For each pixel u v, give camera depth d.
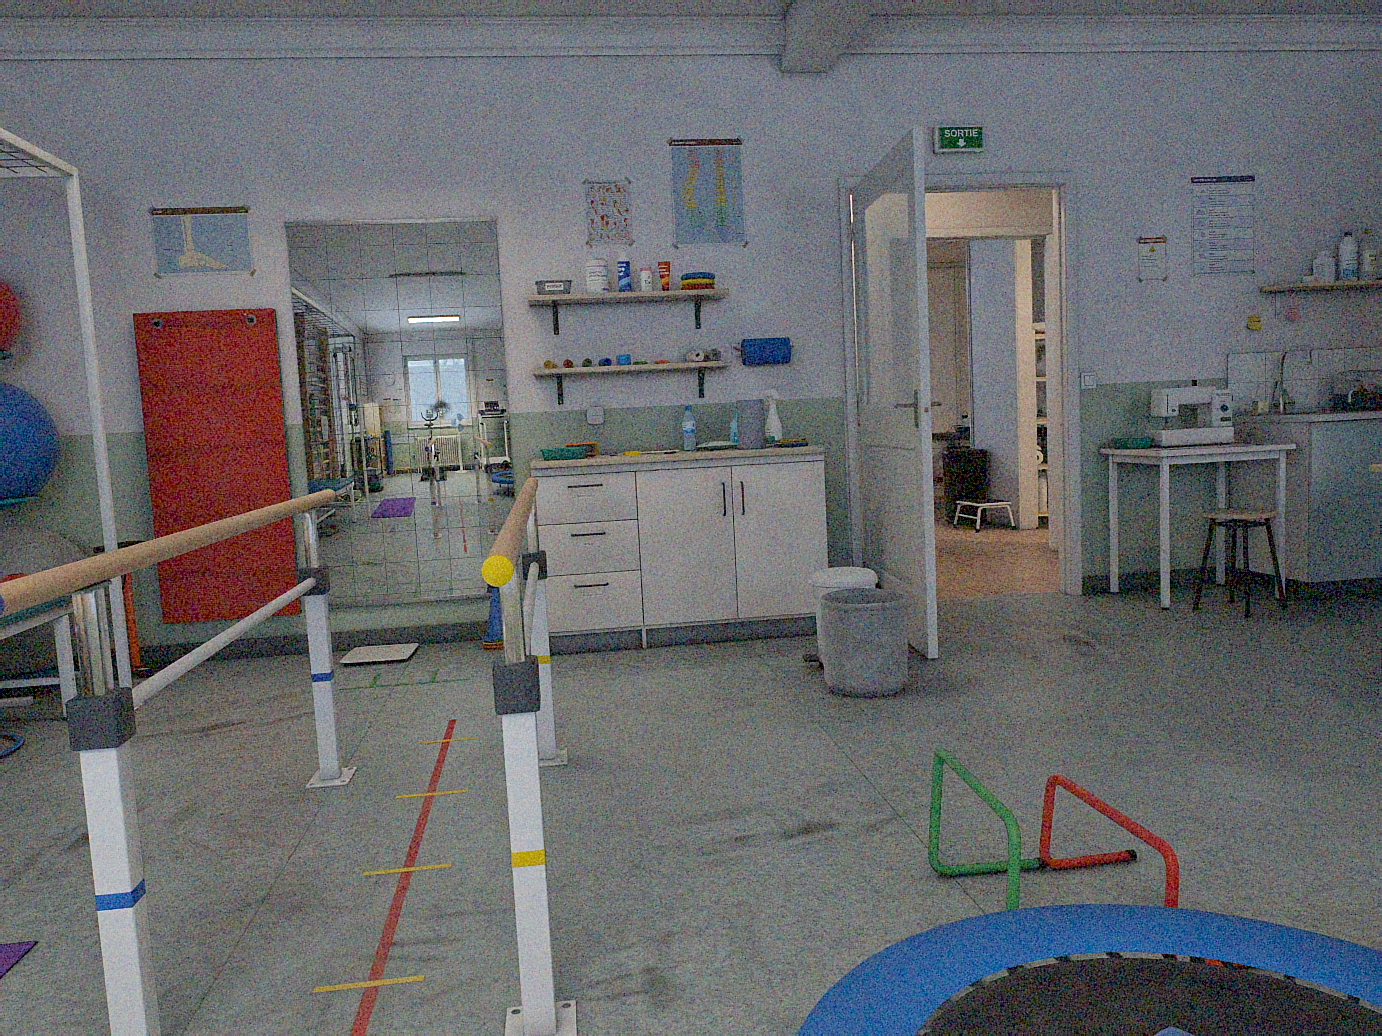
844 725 3.351
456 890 2.298
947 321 11.292
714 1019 1.757
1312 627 4.373
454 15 4.604
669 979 1.890
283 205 4.702
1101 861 2.253
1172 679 3.691
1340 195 5.366
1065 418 5.302
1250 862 2.237
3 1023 1.857
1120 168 5.199
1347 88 5.318
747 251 4.994
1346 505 4.869
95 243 4.614
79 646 1.580
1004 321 8.234
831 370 5.100
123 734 1.601
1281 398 5.324
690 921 2.103
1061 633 4.500
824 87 4.971
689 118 4.902
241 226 4.685
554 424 4.948
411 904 2.242
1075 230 5.183
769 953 1.962
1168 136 5.217
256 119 4.654
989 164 5.110
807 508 4.634
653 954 1.981
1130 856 2.263
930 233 6.636
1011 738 3.138
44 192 4.568
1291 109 5.289
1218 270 5.314
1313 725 3.115
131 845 1.626
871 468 4.955
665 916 2.129
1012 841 1.785
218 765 3.270
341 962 2.011
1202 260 5.298
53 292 4.610
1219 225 5.293
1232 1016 1.346
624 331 4.952
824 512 4.645
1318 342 5.424
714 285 4.988
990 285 8.451
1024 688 3.673
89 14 4.394
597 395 4.963
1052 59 5.104
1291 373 5.407
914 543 4.266
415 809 2.803
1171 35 5.139
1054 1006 1.388
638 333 4.961
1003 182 5.116
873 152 5.030
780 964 1.921
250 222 4.690
